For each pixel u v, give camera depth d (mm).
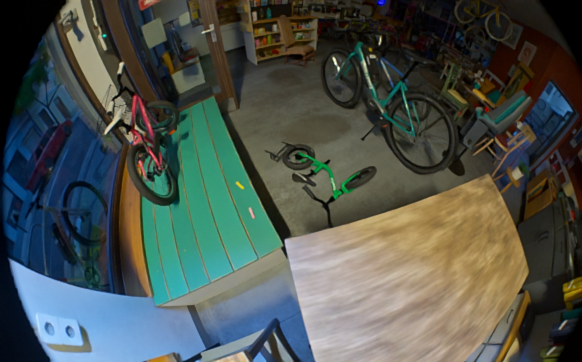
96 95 592
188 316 783
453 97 1665
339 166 1527
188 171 975
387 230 424
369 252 396
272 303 982
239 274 807
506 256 345
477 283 322
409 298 333
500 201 467
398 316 313
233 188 917
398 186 1436
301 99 2070
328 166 1525
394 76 2741
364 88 2317
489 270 335
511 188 1480
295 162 1541
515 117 667
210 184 928
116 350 196
